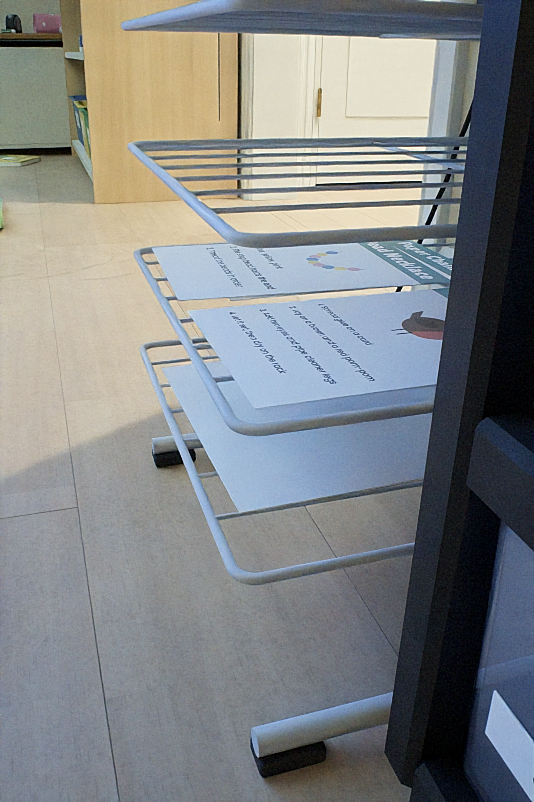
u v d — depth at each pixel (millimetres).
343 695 448
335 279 514
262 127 1829
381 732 423
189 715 432
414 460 455
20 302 1121
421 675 299
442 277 525
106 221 1651
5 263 1321
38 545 577
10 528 596
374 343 403
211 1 268
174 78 1757
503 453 224
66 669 462
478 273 225
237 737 418
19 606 513
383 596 531
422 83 2060
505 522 227
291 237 283
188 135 1826
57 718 427
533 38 192
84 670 461
